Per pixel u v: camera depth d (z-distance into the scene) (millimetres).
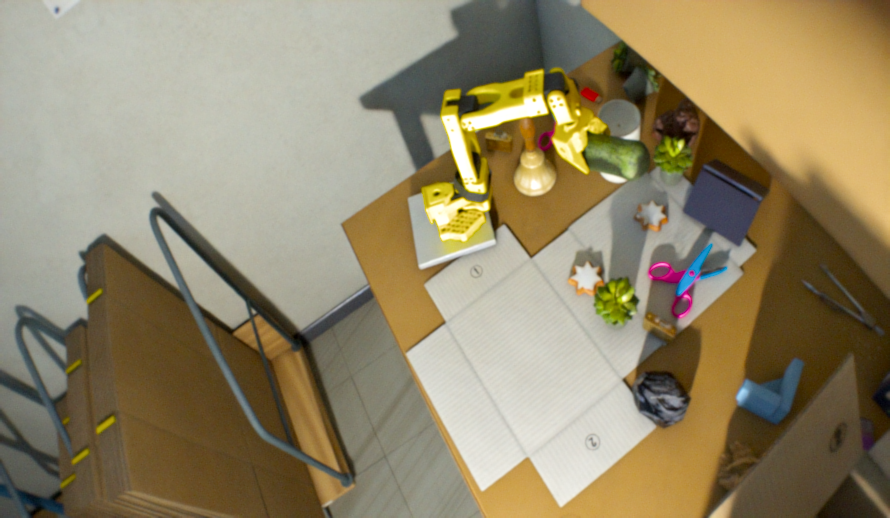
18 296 1204
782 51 467
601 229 924
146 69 1068
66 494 1289
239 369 1620
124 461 912
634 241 899
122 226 1277
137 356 1130
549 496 742
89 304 1131
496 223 982
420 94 1541
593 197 962
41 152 1030
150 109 1132
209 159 1307
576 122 762
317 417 1769
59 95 982
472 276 938
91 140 1089
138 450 960
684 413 724
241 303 1698
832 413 427
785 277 805
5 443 1471
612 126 905
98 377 1017
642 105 1038
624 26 684
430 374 870
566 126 769
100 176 1157
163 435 1069
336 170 1561
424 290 950
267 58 1220
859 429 454
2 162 984
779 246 832
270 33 1183
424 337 907
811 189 505
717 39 537
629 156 764
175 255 1433
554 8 1448
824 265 788
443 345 889
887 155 399
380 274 988
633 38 679
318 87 1349
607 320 790
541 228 956
